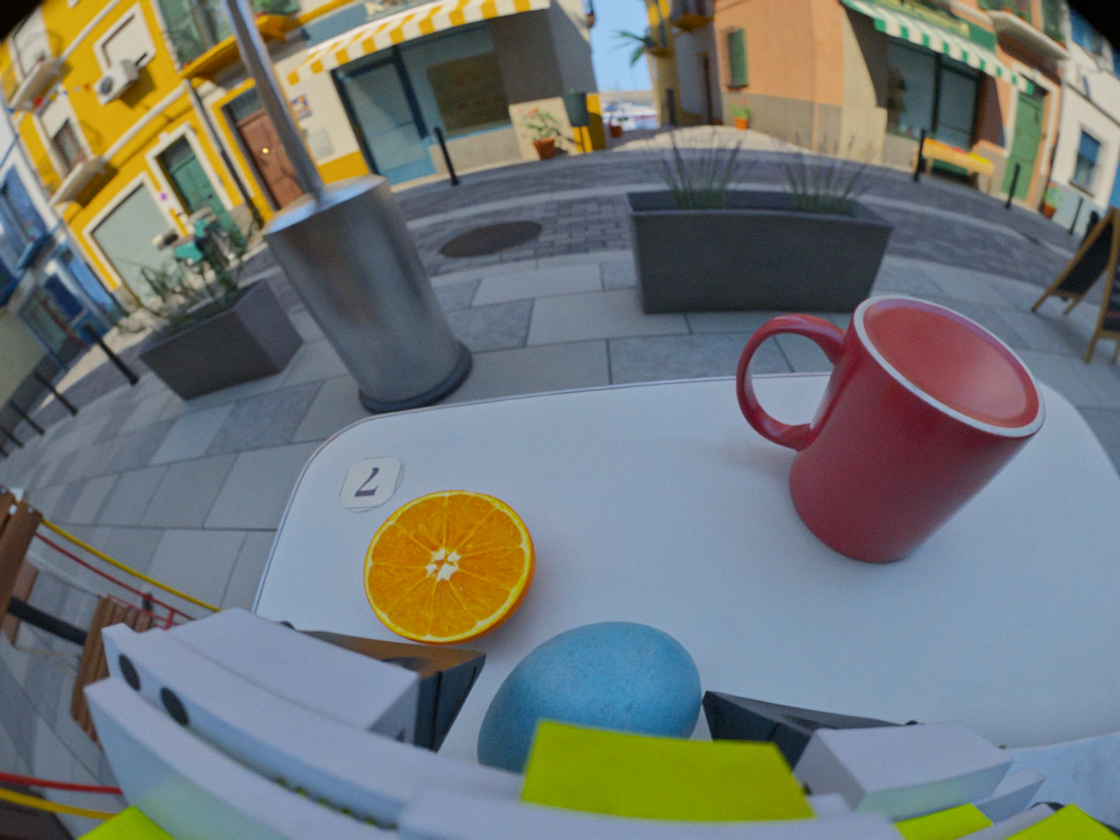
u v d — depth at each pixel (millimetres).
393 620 148
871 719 71
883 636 135
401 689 58
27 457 2994
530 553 157
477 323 1698
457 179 3873
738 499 188
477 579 153
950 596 135
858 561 158
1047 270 1596
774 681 137
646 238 1239
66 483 1927
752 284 1354
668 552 179
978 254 1719
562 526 196
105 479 1730
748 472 196
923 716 110
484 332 1641
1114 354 921
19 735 678
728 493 191
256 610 194
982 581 133
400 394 1353
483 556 159
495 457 229
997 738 89
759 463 198
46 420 3659
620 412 234
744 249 1228
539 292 1781
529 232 2332
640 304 1591
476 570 156
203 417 1775
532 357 1475
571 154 4250
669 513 191
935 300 1401
